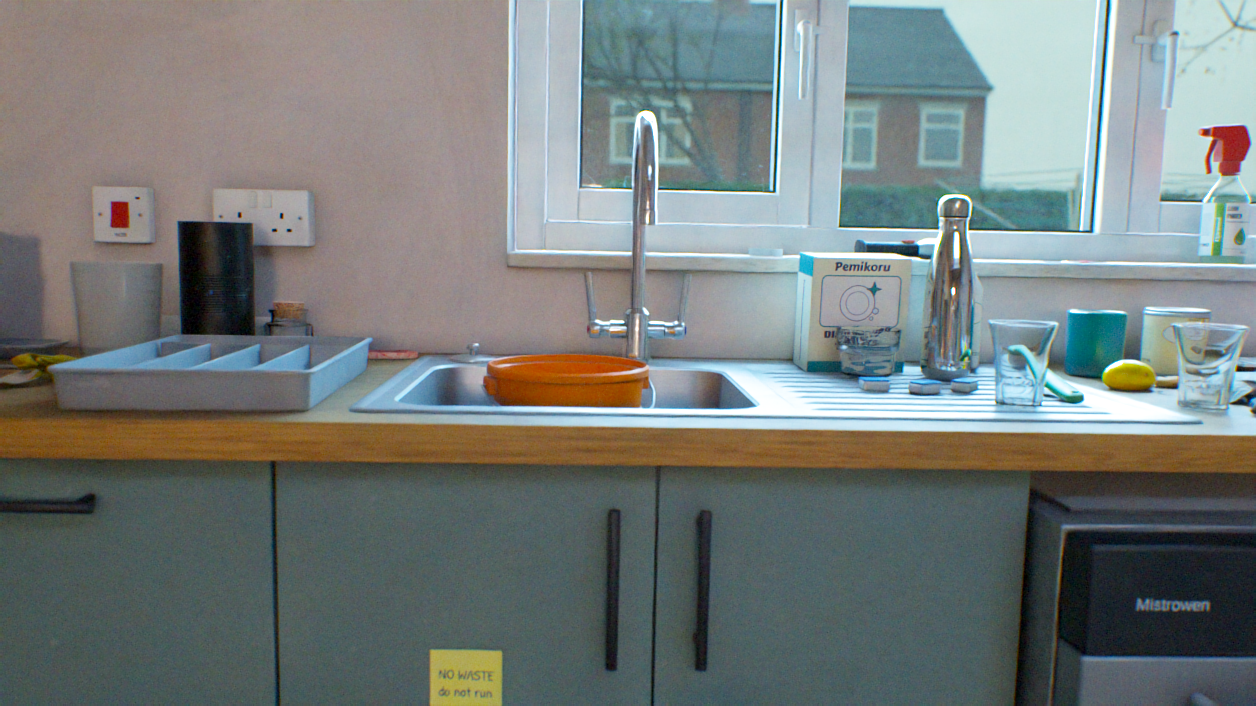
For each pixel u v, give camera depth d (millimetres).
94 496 1012
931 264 1390
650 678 1058
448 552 1034
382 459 980
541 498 1031
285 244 1521
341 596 1035
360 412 1032
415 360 1455
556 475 1029
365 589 1035
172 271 1560
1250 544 948
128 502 1016
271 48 1526
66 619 1028
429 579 1037
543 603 1044
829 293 1428
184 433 970
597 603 1046
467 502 1029
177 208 1549
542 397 1220
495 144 1555
